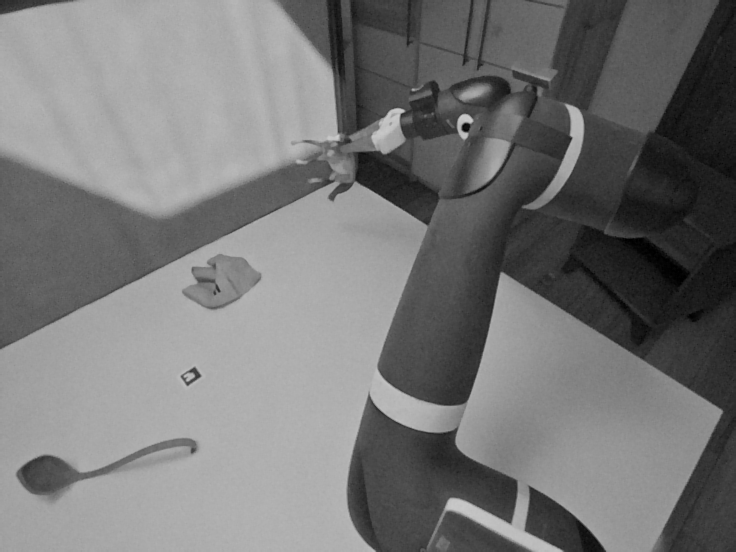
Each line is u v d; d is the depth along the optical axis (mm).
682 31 1815
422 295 386
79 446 834
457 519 238
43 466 762
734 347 1875
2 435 852
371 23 2457
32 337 1036
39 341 1026
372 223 1334
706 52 1776
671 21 1828
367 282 1148
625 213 373
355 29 2587
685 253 1555
